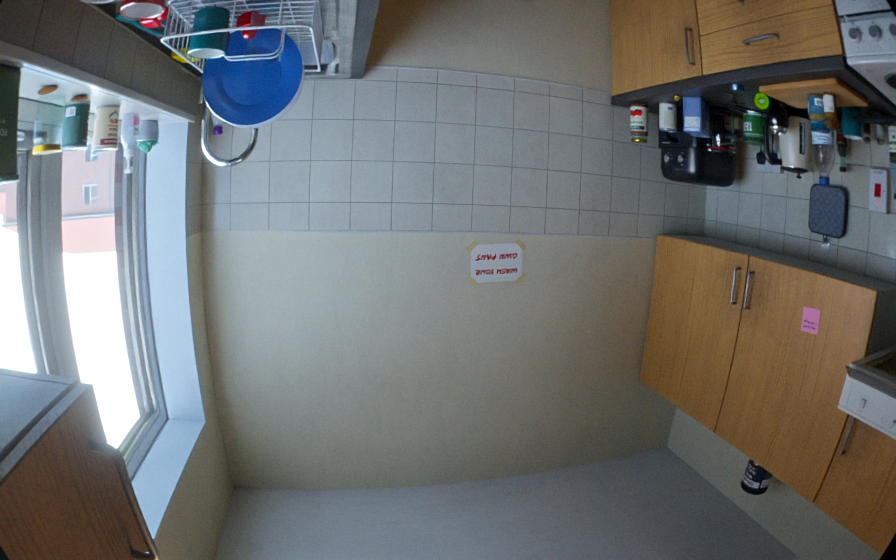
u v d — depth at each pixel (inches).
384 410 74.64
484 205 71.64
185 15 31.26
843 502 33.21
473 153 69.78
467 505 73.49
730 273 59.84
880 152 38.79
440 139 68.39
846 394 33.01
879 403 28.08
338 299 69.79
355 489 76.34
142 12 21.61
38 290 29.22
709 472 74.91
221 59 35.69
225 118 36.69
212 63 35.40
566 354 79.52
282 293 67.87
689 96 56.21
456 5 64.65
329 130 64.86
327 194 66.59
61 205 32.38
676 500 70.45
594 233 76.33
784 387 47.74
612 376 82.64
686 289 70.33
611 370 82.32
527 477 82.00
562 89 70.60
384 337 72.34
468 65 66.98
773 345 50.59
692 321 68.60
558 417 81.82
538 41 68.28
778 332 49.80
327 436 73.53
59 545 7.53
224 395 68.70
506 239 73.36
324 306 69.55
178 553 40.10
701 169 64.42
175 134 53.01
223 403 68.89
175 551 39.41
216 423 67.09
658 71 58.43
